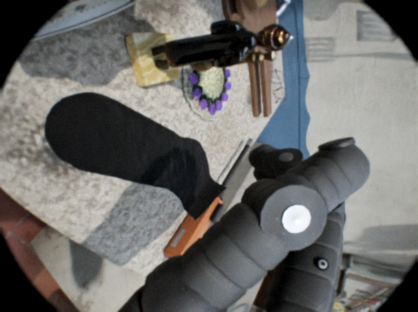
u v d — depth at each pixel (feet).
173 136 0.767
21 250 2.215
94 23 0.449
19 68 0.336
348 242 3.443
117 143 0.575
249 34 0.402
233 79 1.090
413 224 2.353
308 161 0.171
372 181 2.256
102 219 0.582
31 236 2.352
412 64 1.239
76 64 0.442
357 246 3.397
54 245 2.189
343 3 1.214
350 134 1.988
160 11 0.606
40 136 0.410
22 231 2.241
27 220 2.299
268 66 1.203
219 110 0.997
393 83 1.442
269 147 0.320
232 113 1.150
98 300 1.561
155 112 0.685
